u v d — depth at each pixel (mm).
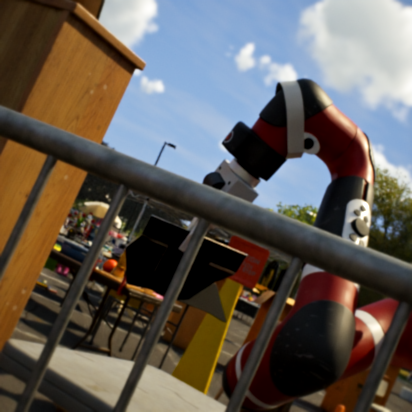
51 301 8672
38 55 1561
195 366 4464
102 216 19611
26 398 876
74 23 1573
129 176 884
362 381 10128
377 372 717
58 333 883
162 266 1368
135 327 9939
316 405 10549
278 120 1250
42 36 1571
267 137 1262
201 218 842
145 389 1586
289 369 1040
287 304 9827
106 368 1622
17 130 977
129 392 823
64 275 12706
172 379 1881
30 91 1537
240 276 4606
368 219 1200
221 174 1324
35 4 1606
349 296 1090
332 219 1176
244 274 4606
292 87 1250
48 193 1675
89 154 916
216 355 4472
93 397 1321
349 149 1279
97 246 892
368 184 1241
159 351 8628
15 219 1617
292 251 780
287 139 1254
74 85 1632
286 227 784
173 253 1355
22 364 1405
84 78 1650
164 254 1356
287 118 1239
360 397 718
